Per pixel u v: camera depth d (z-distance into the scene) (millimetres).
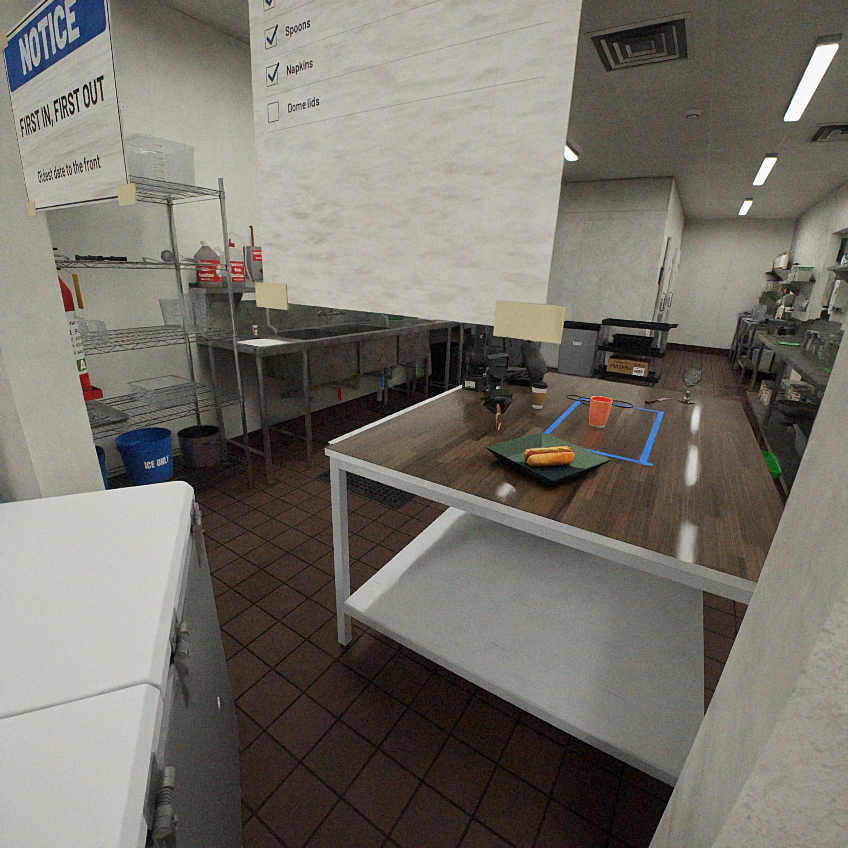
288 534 2227
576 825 1046
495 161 201
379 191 240
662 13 2074
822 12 1928
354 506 2525
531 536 1898
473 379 1996
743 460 1325
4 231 752
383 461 1225
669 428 1600
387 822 1043
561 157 185
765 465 1292
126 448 2148
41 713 431
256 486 2707
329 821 1039
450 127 208
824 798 191
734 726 255
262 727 1262
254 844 983
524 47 181
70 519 779
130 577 641
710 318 8745
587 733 1071
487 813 1070
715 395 5458
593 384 2244
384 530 2300
